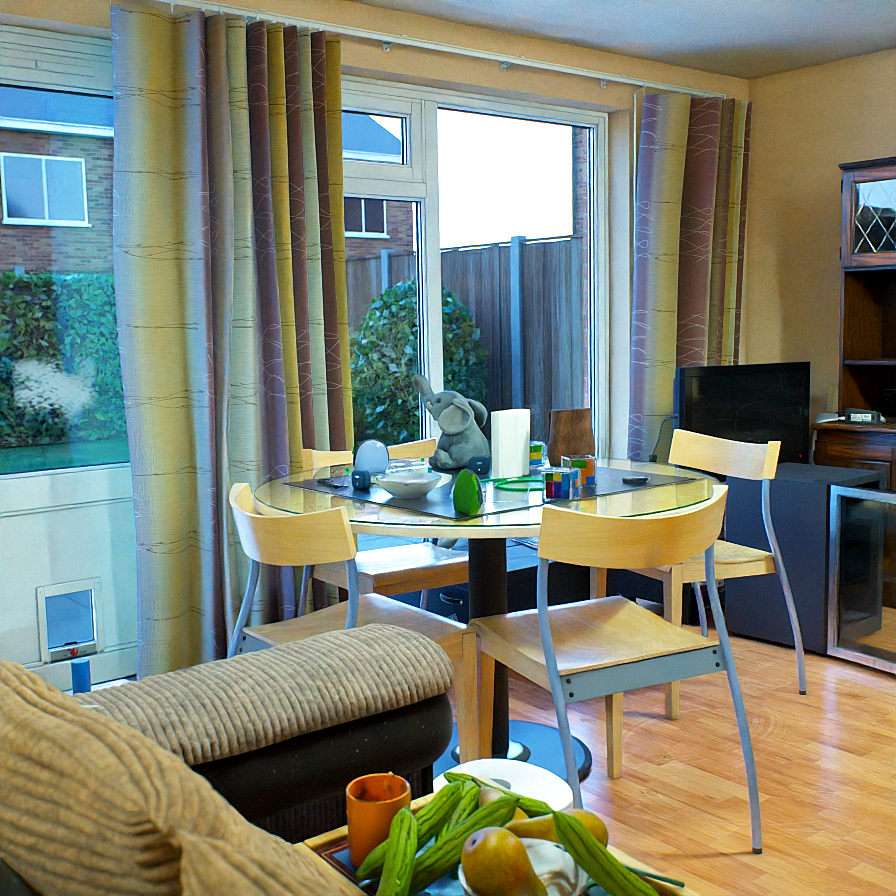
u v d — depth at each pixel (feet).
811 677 11.696
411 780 5.779
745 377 14.476
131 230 10.795
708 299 15.857
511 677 11.899
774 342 17.296
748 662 12.244
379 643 5.771
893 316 15.613
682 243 15.913
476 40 13.786
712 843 8.065
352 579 7.502
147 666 11.357
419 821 4.462
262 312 11.713
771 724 10.380
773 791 8.922
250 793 5.001
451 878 4.443
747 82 17.235
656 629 8.380
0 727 3.225
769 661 12.264
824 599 12.279
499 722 9.508
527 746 9.829
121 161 10.701
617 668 7.628
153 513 11.211
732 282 16.141
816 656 12.408
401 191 13.764
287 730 5.114
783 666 12.080
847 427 14.627
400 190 13.754
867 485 13.094
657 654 7.785
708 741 9.998
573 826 3.968
